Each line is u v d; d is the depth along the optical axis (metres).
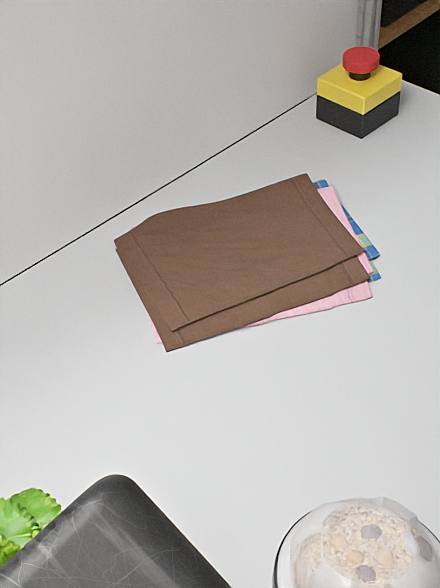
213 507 0.719
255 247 0.916
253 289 0.872
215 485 0.734
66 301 0.894
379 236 0.945
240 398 0.797
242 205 0.962
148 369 0.826
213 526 0.707
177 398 0.800
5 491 0.739
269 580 0.673
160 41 0.919
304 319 0.863
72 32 0.837
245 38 1.007
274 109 1.102
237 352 0.836
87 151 0.916
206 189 1.015
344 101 1.057
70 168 0.910
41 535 0.124
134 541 0.126
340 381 0.806
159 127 0.974
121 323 0.869
